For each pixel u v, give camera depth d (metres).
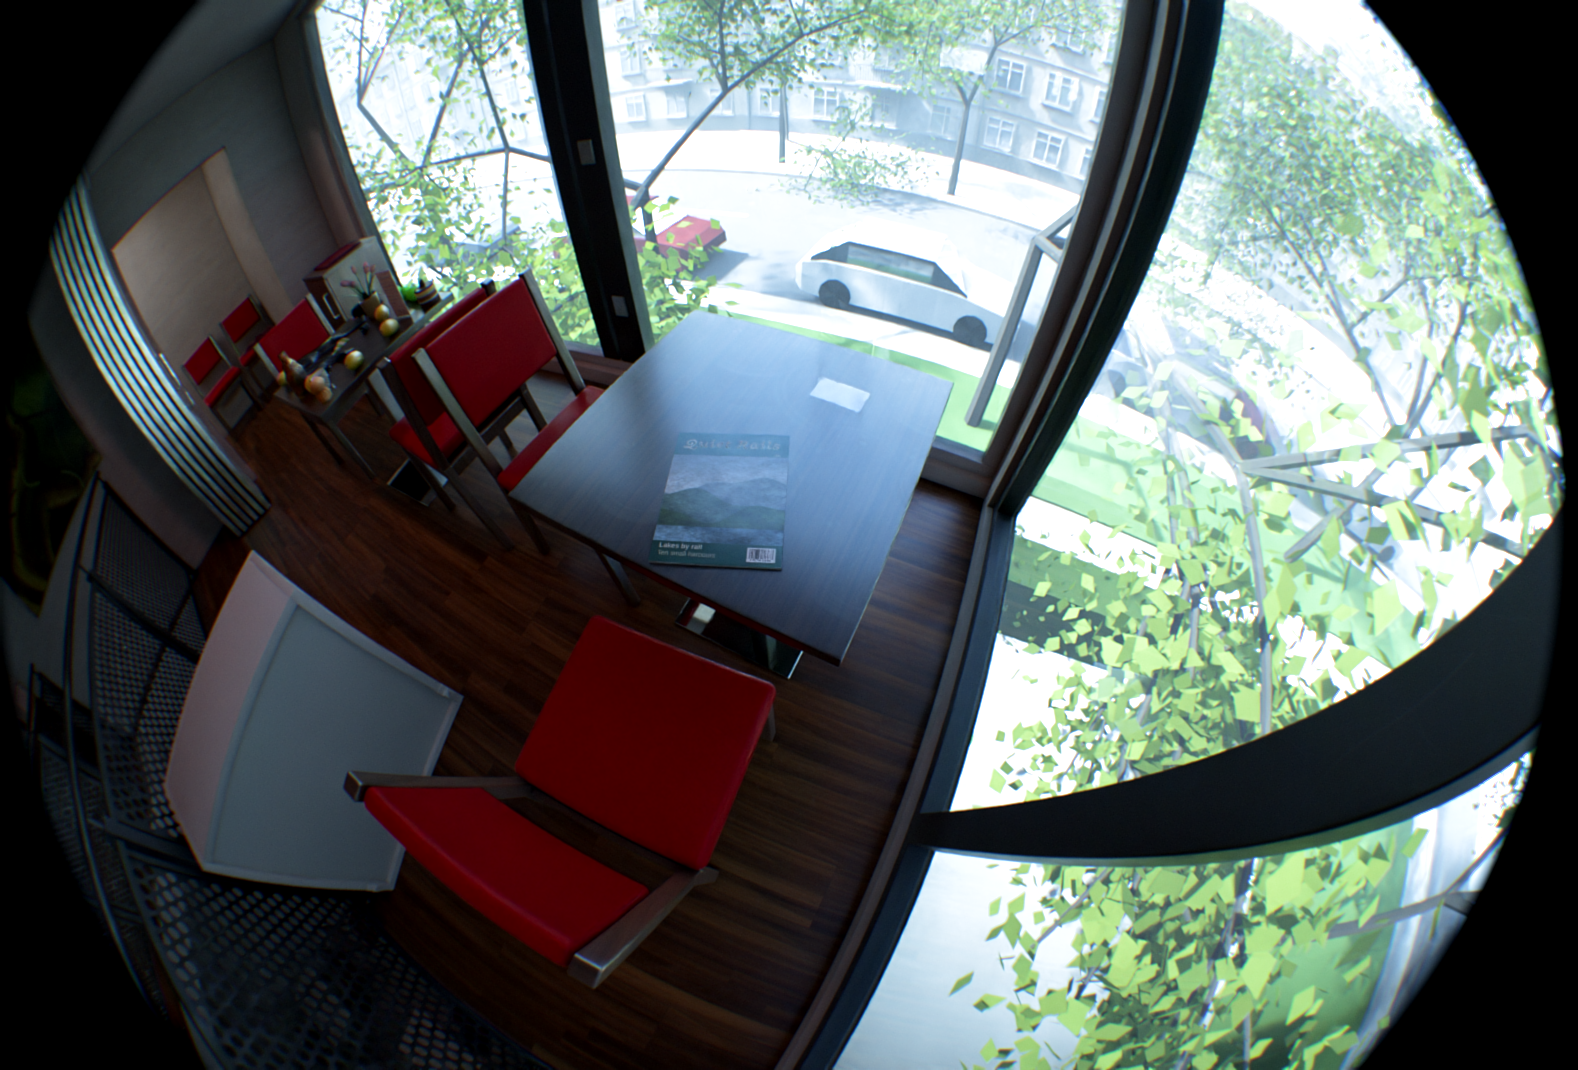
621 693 0.879
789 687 1.365
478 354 1.039
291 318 1.356
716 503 0.804
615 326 1.842
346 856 0.770
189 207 0.975
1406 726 0.071
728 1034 0.795
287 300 1.808
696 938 0.962
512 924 0.340
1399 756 0.069
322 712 0.767
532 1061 0.602
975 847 0.616
